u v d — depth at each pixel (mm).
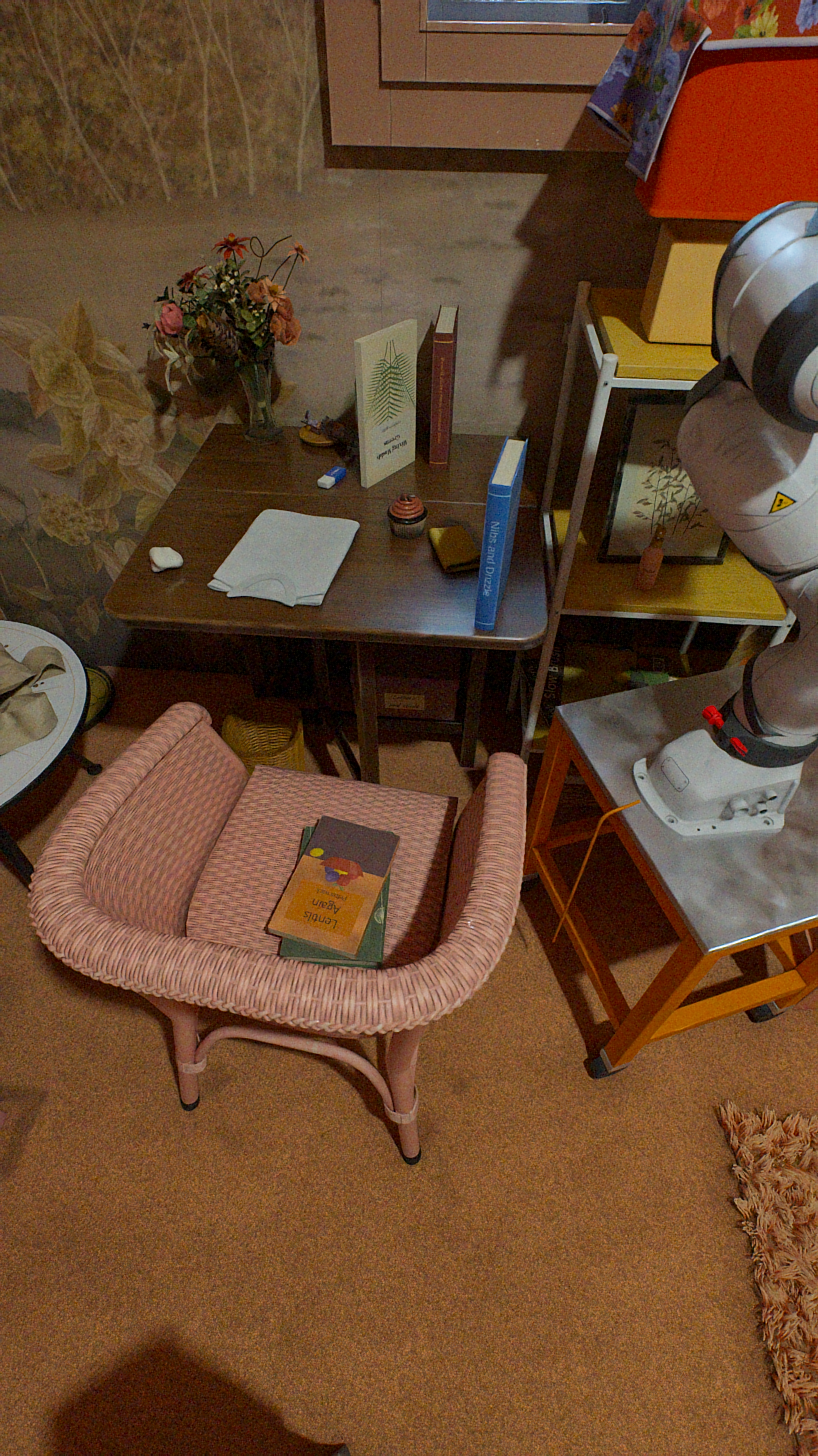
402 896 1019
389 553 1049
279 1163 1134
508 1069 1238
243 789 1182
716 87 709
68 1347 977
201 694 1900
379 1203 1098
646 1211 1094
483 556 840
